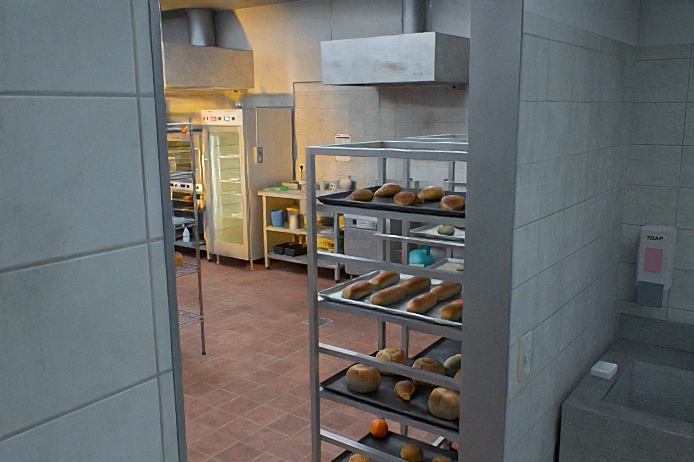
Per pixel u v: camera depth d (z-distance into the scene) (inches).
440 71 212.84
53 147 22.32
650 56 88.49
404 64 215.62
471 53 58.06
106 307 24.75
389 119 262.15
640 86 89.86
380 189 89.39
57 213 22.70
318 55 278.41
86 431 24.63
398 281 94.99
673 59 86.87
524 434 67.93
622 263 95.26
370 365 83.10
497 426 62.78
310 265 85.18
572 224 73.81
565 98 66.85
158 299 26.74
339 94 275.13
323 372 171.46
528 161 60.08
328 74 235.22
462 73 226.01
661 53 87.62
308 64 282.50
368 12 259.77
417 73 213.24
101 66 23.47
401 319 78.94
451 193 89.38
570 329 77.91
